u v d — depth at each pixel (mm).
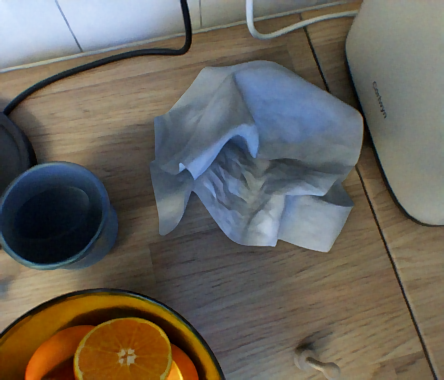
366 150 454
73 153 454
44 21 433
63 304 317
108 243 385
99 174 446
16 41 449
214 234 425
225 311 401
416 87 345
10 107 465
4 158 435
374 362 386
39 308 305
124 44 494
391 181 418
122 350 297
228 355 389
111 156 453
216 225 428
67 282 410
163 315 324
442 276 411
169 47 497
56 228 424
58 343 305
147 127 464
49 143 458
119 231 426
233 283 410
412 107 355
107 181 444
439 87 316
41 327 326
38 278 412
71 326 346
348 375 383
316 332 395
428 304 403
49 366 294
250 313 401
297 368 385
